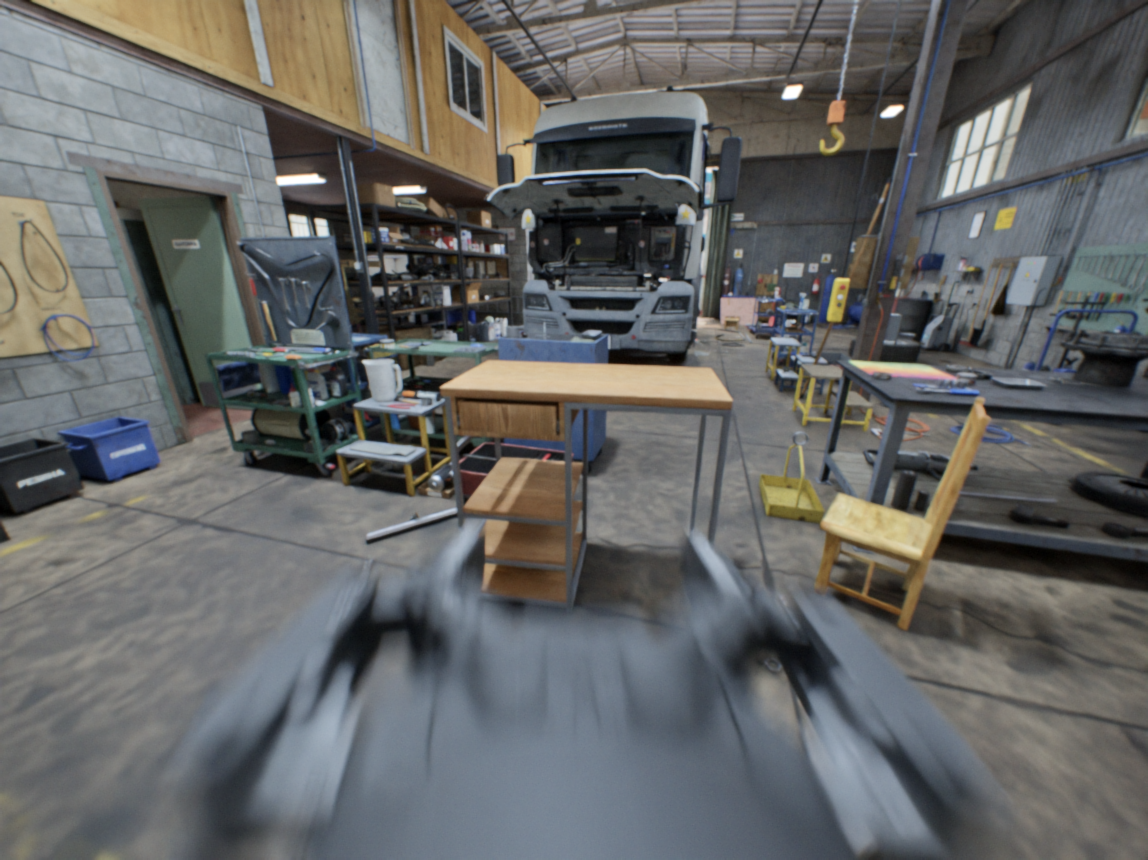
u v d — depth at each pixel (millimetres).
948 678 1500
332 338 3015
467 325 7758
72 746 1273
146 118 3082
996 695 1440
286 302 2969
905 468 2560
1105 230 5048
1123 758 1254
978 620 1752
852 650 98
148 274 4089
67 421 2840
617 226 5425
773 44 8364
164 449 3383
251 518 2450
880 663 94
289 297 3001
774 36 8469
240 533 2310
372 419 3535
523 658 80
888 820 69
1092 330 4913
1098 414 1704
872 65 8031
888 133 10651
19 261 2563
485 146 7635
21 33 2500
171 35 3164
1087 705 1408
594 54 9745
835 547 1776
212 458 3233
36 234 2618
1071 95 5725
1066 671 1529
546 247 5763
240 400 2994
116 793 1159
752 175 11730
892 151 10698
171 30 3161
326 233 10090
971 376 2107
